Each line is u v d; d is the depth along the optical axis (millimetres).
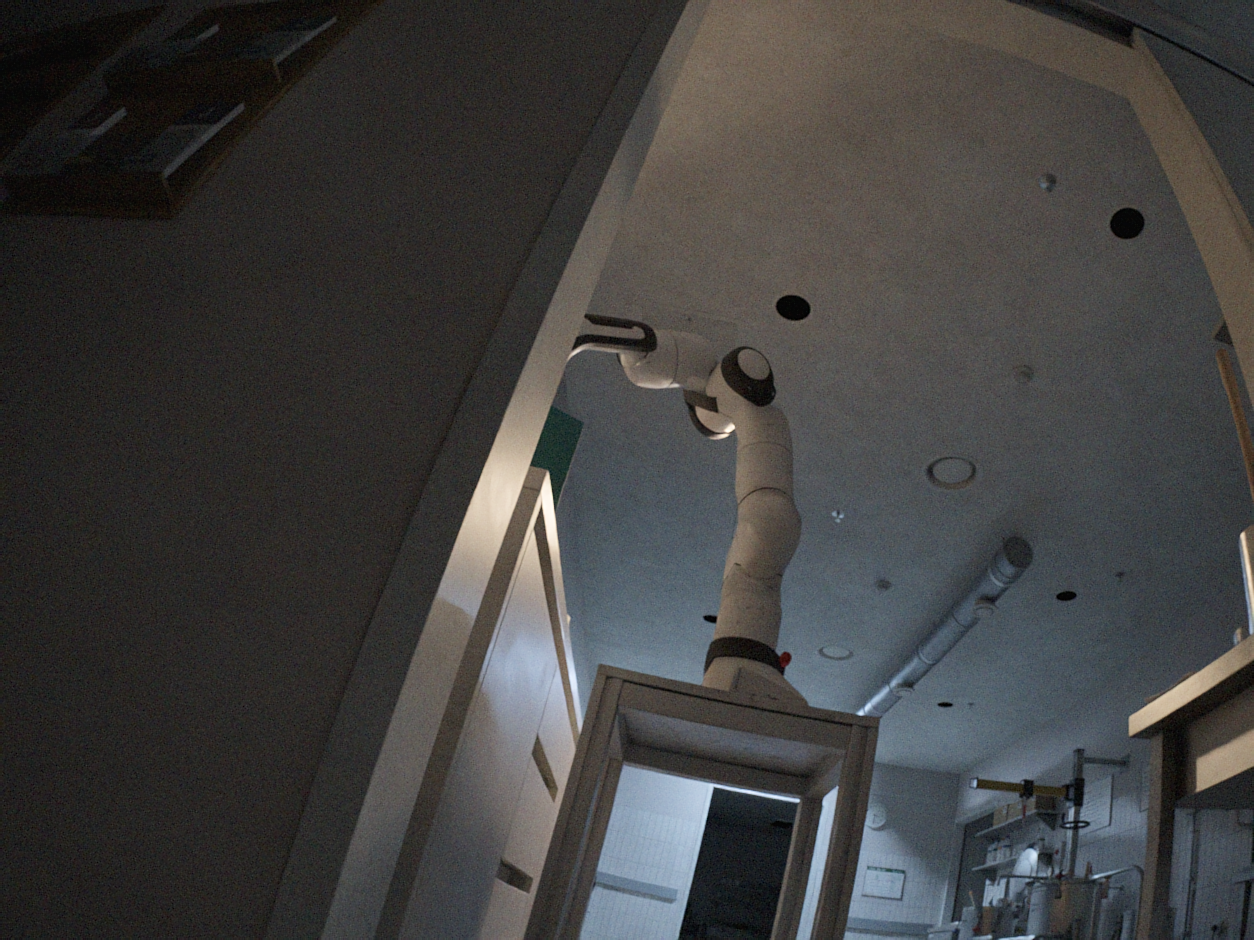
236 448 668
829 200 2537
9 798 465
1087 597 4116
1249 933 2373
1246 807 944
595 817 1301
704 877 11958
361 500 641
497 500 717
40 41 1315
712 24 2107
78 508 627
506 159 900
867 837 7167
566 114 957
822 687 6117
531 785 1253
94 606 573
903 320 2881
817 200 2551
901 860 7009
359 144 928
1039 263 2463
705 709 1058
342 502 639
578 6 1156
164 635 565
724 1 2032
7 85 1187
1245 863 2666
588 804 985
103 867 450
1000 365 2912
